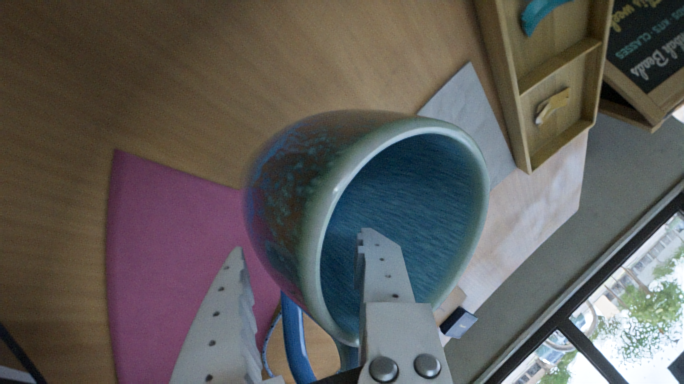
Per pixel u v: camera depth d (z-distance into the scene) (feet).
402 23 0.205
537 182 1.004
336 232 0.390
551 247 2.925
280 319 0.591
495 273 1.595
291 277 0.176
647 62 1.104
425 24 0.224
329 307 0.304
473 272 1.360
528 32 0.308
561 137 0.748
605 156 2.557
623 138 2.444
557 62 0.408
